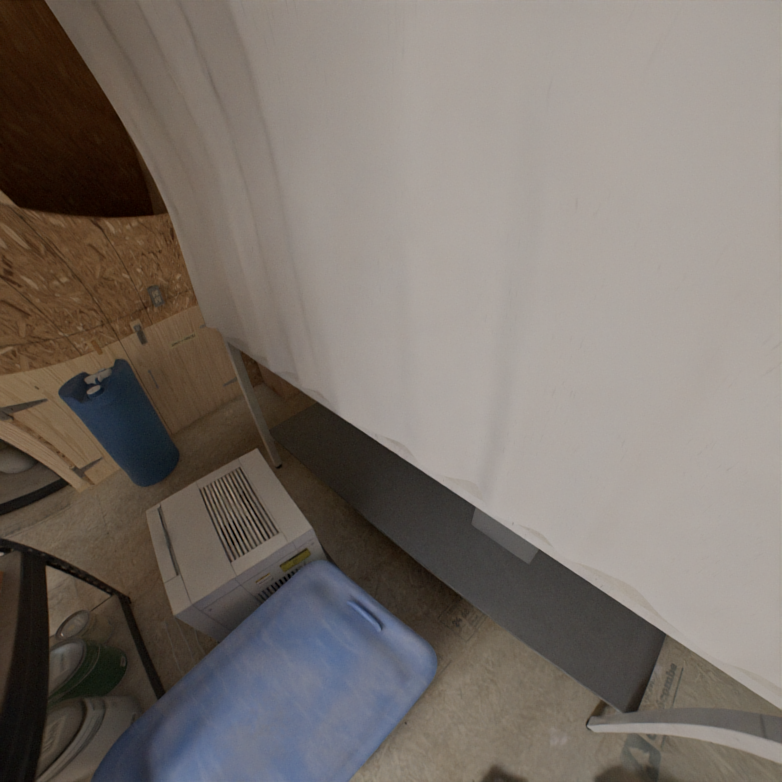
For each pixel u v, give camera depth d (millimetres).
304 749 592
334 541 1406
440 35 199
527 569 1075
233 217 537
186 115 480
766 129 141
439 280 346
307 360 694
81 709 690
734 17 140
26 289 1067
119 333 1360
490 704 970
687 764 800
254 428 1923
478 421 464
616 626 921
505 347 352
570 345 294
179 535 872
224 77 365
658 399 254
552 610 973
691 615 343
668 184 166
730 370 209
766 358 189
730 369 208
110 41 522
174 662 1003
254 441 1841
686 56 150
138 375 1545
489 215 275
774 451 210
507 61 191
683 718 531
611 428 307
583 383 308
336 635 782
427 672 729
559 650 885
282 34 277
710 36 145
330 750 595
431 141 243
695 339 207
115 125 1207
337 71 266
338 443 1492
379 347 499
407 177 280
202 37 354
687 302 195
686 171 159
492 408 426
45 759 641
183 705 626
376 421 621
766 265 163
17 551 771
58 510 1452
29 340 1124
